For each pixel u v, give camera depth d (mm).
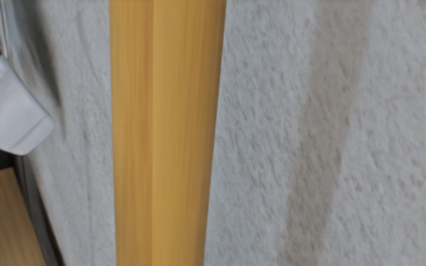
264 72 332
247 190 387
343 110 280
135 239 254
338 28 267
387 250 277
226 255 444
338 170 295
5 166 1386
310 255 339
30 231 1135
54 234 1153
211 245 465
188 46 202
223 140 399
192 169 234
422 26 224
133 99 215
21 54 967
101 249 816
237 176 394
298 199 335
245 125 367
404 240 265
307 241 338
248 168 378
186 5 193
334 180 300
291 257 359
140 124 220
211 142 236
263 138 352
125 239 257
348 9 258
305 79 300
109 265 799
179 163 229
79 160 791
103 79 601
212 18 201
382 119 258
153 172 231
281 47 311
